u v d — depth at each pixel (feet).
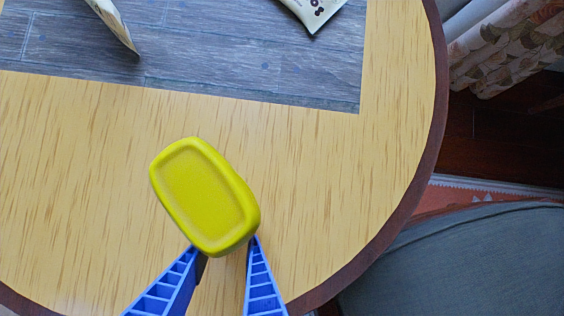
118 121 0.986
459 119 3.178
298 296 0.939
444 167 3.090
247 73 1.041
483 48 2.461
